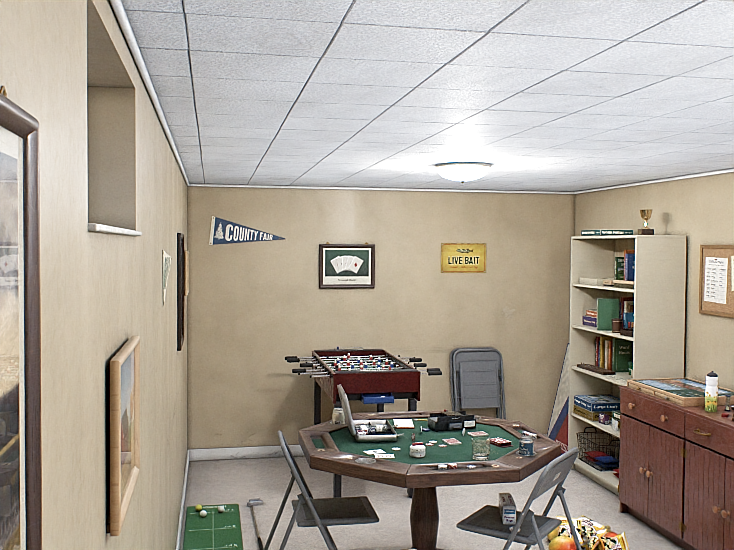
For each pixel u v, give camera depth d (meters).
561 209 6.777
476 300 6.655
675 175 5.220
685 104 2.631
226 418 6.282
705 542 4.175
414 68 2.126
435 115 2.882
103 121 2.004
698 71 2.138
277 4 1.566
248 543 4.513
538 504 5.230
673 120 2.965
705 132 3.268
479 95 2.501
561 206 6.776
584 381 6.071
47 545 0.940
